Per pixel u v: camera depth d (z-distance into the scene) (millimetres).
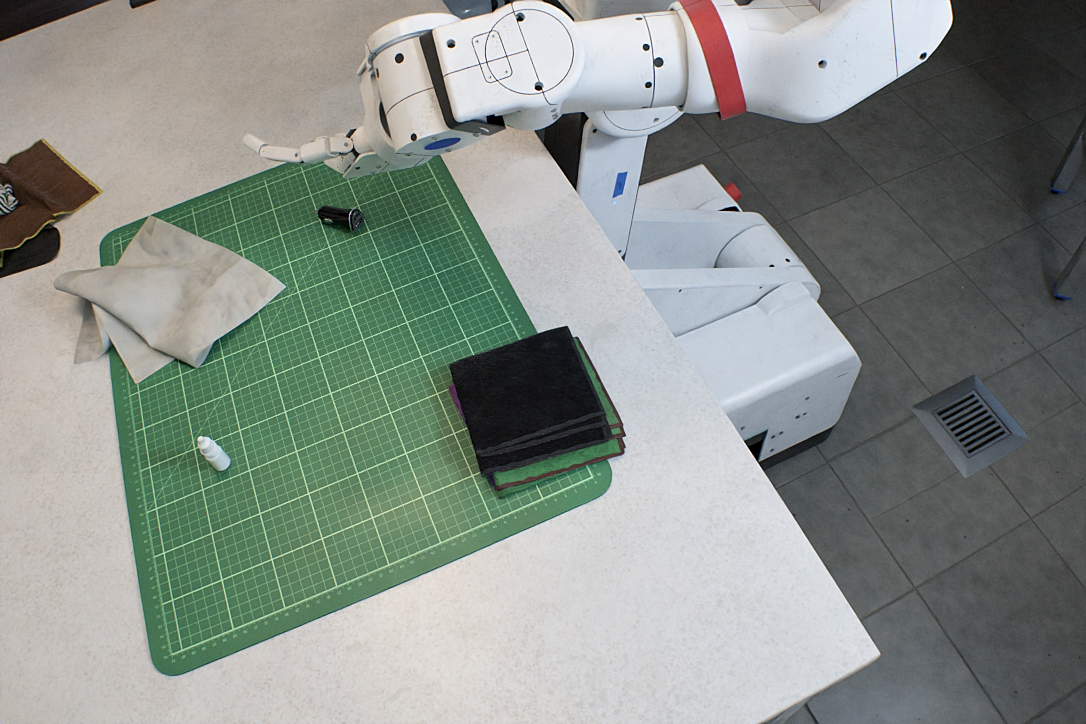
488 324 838
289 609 677
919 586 1418
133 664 658
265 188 989
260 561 704
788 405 1328
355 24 1197
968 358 1687
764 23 591
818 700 1319
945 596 1400
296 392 807
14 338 886
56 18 2888
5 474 779
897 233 1906
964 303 1772
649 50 587
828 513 1515
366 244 917
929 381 1663
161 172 1033
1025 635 1343
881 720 1289
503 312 845
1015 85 2210
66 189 1032
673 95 611
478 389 766
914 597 1405
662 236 1362
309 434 777
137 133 1090
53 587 703
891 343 1726
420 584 686
